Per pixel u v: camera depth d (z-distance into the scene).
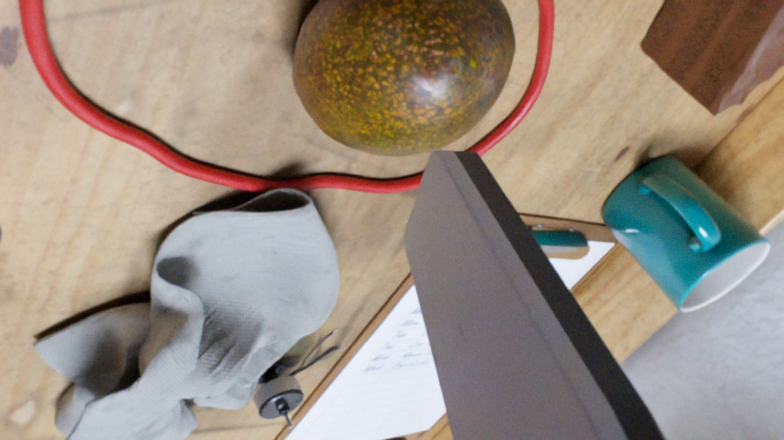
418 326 0.529
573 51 0.372
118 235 0.315
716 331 0.565
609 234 0.575
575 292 0.645
